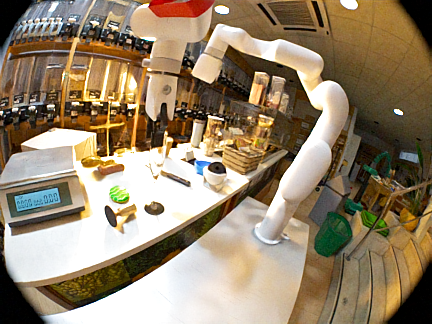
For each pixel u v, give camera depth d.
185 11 0.124
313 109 4.500
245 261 0.394
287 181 0.372
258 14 1.438
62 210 0.232
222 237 0.484
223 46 0.445
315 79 0.403
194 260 0.367
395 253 0.393
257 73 1.137
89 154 0.809
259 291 0.286
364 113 3.348
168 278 0.286
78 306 0.143
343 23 0.796
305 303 0.629
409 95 0.767
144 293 0.220
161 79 0.262
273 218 0.472
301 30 1.408
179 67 0.282
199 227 0.673
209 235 0.481
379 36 0.502
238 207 0.687
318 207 1.808
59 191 0.238
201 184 0.680
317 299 0.636
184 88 2.327
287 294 0.268
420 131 1.025
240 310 0.225
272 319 0.191
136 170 0.637
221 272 0.343
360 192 2.091
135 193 0.486
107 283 0.279
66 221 0.240
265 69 3.942
